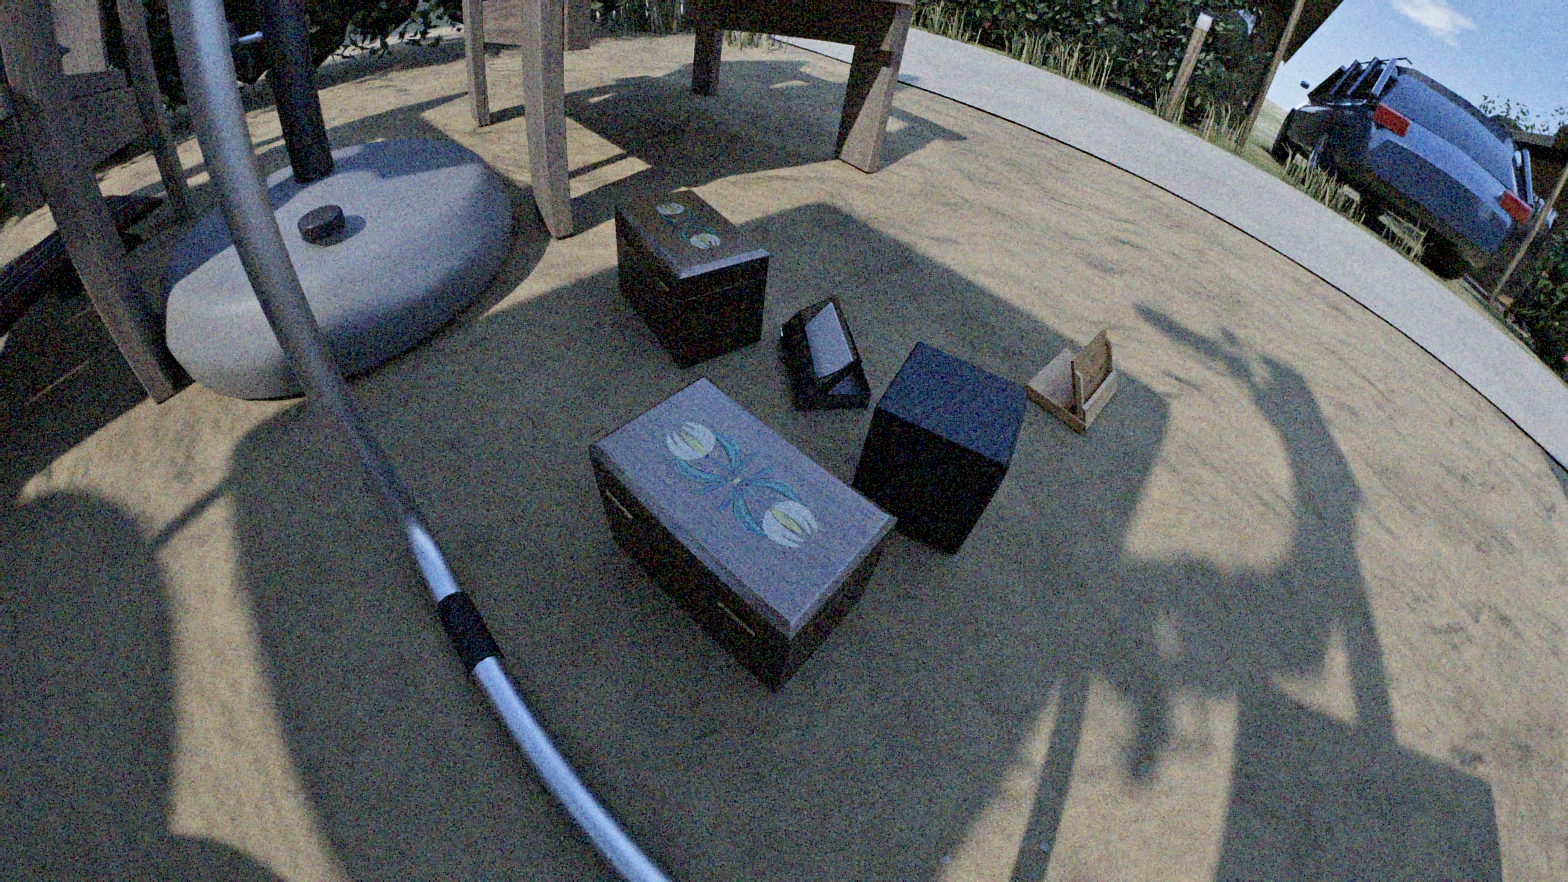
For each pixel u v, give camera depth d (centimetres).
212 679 14.9
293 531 24.6
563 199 57.0
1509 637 34.5
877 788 24.2
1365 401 73.5
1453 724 26.3
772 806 22.5
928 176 102.1
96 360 23.7
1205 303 85.8
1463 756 23.4
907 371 35.4
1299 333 88.7
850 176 93.4
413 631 23.6
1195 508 45.8
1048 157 139.4
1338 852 19.6
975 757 26.2
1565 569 45.6
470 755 19.7
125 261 21.4
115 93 22.9
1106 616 35.3
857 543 25.4
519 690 22.3
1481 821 17.7
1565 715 23.5
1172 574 39.3
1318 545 44.0
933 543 37.2
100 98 19.0
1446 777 22.2
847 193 86.8
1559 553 49.1
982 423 32.9
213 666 15.5
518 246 57.3
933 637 32.2
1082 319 70.2
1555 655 31.1
